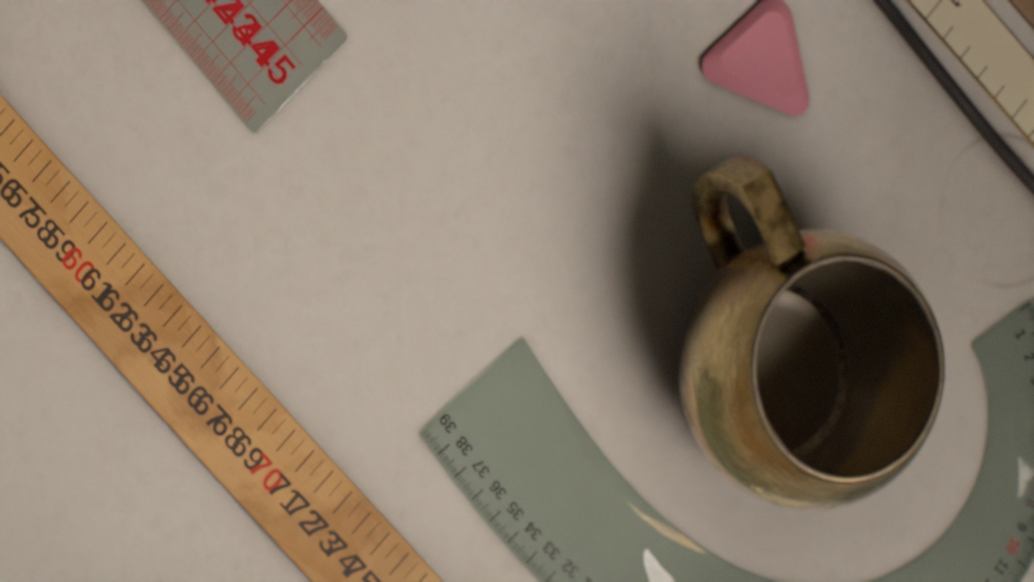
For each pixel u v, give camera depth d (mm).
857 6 838
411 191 830
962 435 820
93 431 820
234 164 831
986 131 827
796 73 830
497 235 828
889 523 817
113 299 820
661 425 821
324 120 833
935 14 837
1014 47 835
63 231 822
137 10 837
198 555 815
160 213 829
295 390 822
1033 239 828
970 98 834
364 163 831
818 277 811
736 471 747
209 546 816
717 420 740
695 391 756
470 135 832
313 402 822
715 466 769
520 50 836
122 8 837
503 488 815
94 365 823
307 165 831
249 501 812
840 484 714
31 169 825
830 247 728
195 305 825
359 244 828
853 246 729
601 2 838
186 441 814
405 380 823
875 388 801
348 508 811
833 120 833
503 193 830
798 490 726
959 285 826
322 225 829
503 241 828
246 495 812
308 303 826
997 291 826
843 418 813
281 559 815
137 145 832
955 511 817
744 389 720
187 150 832
